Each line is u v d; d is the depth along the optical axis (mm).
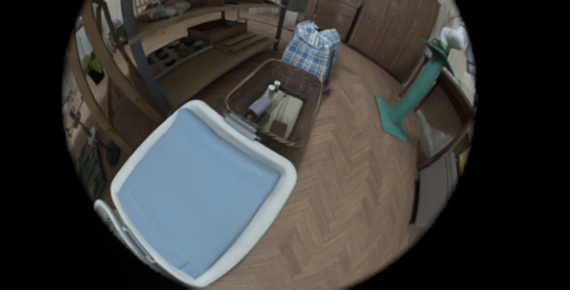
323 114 613
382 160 430
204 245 61
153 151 148
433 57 225
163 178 123
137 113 391
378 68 1537
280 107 528
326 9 1690
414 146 490
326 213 273
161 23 194
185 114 200
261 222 119
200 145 175
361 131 564
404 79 1344
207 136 181
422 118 723
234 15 2002
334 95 743
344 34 1801
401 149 477
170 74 482
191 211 103
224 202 130
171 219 76
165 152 157
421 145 493
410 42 942
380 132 574
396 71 1406
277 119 489
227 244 77
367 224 189
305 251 155
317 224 242
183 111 204
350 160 438
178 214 89
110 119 165
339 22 1717
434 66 229
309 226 238
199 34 729
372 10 1141
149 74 230
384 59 1473
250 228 110
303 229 231
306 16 1969
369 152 469
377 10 1083
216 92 599
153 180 111
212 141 177
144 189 89
